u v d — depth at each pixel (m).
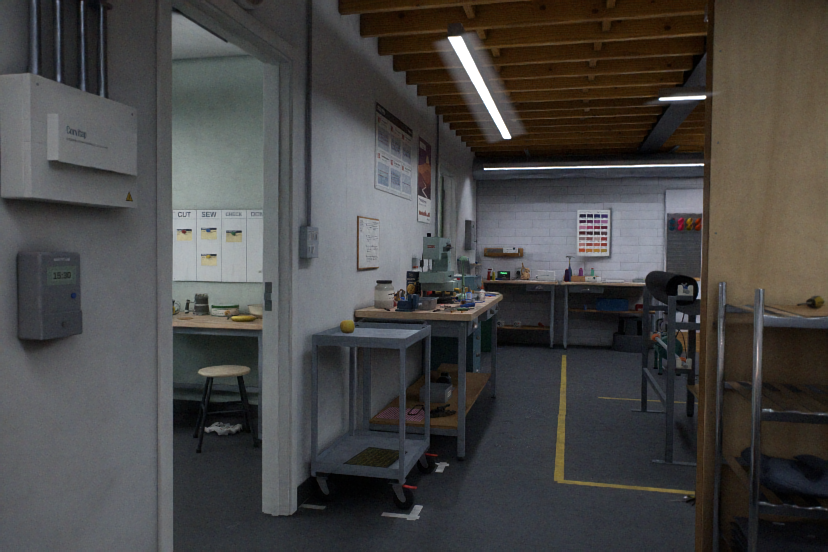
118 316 1.823
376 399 4.323
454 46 3.245
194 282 4.782
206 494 3.215
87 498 1.716
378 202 4.292
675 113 5.728
